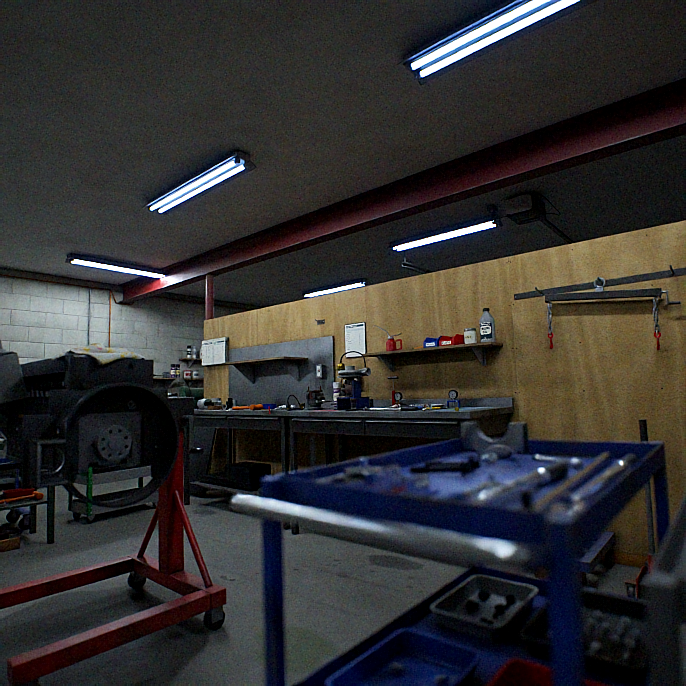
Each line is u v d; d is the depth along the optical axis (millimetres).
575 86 2618
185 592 2145
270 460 4593
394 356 3728
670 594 414
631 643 893
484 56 2368
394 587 2455
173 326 7587
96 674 1704
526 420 3033
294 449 3516
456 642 963
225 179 3529
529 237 5314
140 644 1923
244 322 4984
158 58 2309
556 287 2958
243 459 4861
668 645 412
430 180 3663
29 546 3251
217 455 5155
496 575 1246
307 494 728
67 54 2244
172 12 2025
